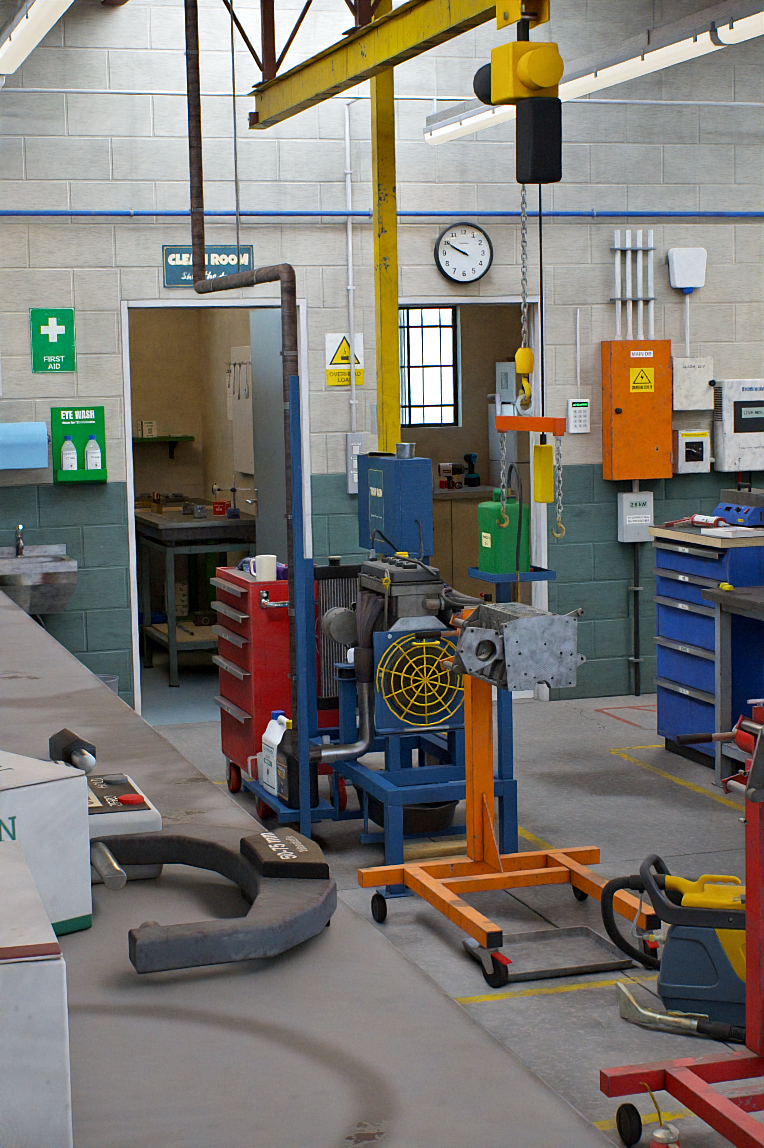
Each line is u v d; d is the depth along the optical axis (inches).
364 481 319.83
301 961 20.19
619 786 319.90
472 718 245.28
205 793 28.19
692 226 400.18
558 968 221.56
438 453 517.55
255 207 373.50
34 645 43.60
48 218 362.39
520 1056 197.21
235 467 459.80
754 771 166.32
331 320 379.92
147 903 22.49
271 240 375.01
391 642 267.82
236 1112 16.15
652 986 218.21
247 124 371.59
